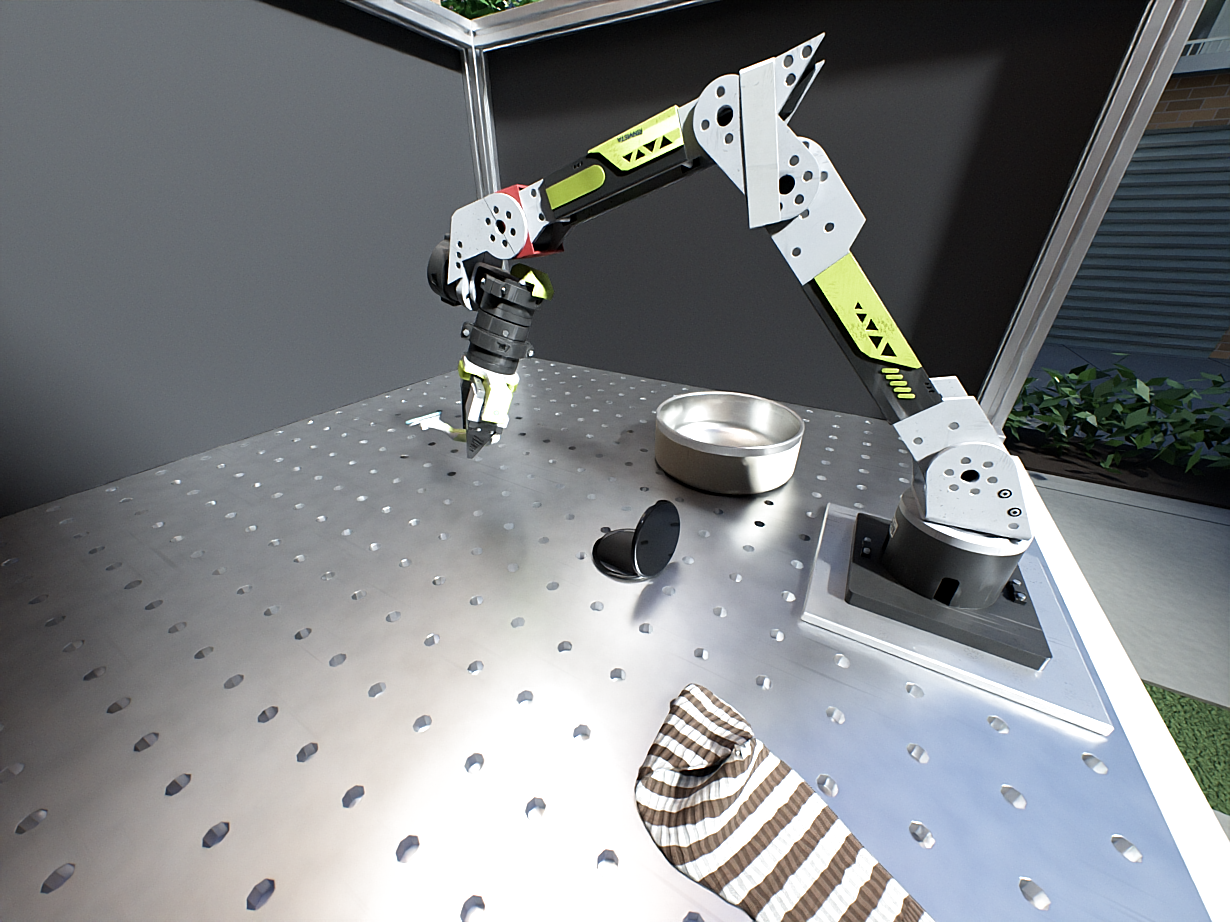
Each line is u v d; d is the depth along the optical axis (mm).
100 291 545
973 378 710
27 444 524
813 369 826
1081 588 433
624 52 767
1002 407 675
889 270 707
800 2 631
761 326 841
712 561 461
